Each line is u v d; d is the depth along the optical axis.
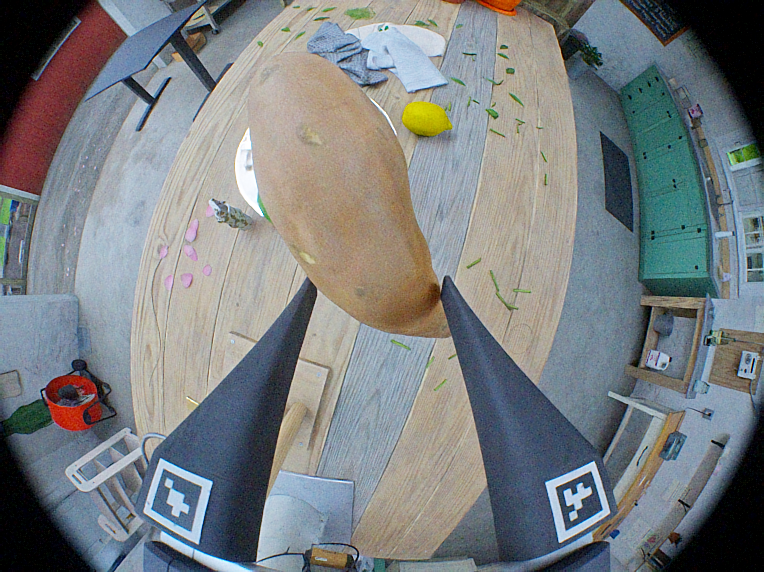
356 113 0.067
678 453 0.530
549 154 0.493
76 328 1.209
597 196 1.456
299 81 0.058
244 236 0.461
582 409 1.447
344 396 0.469
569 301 1.433
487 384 0.072
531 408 0.059
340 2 0.469
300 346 0.103
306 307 0.113
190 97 1.306
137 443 1.163
